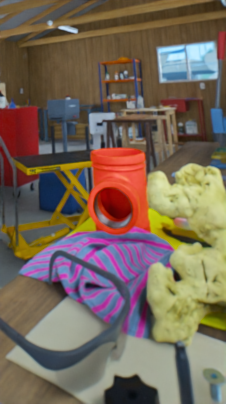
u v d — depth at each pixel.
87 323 0.432
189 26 7.053
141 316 0.428
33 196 3.679
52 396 0.331
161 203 0.474
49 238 2.325
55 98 8.712
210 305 0.422
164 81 7.233
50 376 0.352
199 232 0.465
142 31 7.604
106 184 0.626
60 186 3.140
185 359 0.253
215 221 0.449
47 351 0.328
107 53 8.027
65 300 0.481
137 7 5.680
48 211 3.183
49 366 0.324
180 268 0.434
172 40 7.217
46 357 0.326
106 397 0.306
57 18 8.343
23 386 0.344
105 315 0.433
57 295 0.497
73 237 0.664
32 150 3.902
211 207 0.459
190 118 6.862
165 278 0.421
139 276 0.480
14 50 8.848
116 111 7.408
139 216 0.658
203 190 0.483
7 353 0.389
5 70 8.429
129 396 0.309
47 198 3.205
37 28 6.810
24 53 9.217
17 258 2.285
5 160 3.714
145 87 7.439
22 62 9.086
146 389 0.309
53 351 0.328
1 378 0.354
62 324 0.432
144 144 5.206
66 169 2.225
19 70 8.926
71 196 3.096
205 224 0.459
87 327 0.425
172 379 0.343
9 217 3.070
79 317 0.444
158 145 4.834
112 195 0.759
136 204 0.603
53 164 2.238
